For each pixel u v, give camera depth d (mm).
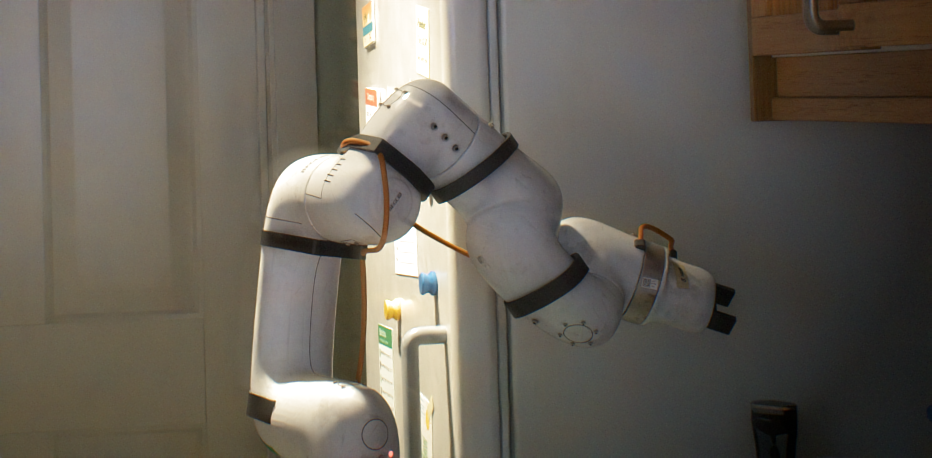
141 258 3762
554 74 2315
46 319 3731
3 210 3728
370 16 2738
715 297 2102
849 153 2359
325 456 1904
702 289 2058
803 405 2339
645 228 2108
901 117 1902
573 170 2314
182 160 3785
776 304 2340
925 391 2359
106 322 3745
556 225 2001
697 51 2339
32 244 3733
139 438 3755
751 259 2338
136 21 3778
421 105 1956
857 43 1905
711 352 2327
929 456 2357
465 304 2293
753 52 2224
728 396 2327
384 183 1917
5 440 3712
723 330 2068
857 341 2351
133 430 3747
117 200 3760
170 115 3781
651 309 2047
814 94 2128
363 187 1920
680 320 2050
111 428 3739
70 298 3744
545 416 2298
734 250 2335
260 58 3768
